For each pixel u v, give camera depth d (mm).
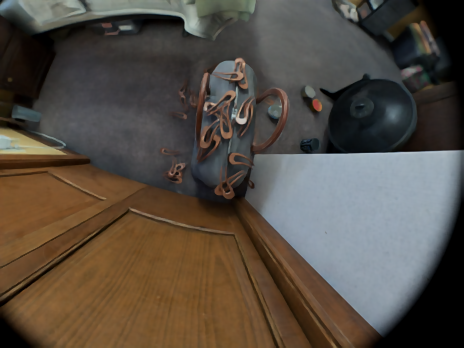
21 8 328
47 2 326
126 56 802
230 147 407
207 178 426
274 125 769
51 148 659
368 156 152
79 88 790
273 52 802
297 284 153
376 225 108
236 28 815
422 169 64
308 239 235
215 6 432
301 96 782
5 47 380
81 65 803
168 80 787
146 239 283
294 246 268
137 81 788
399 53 741
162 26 818
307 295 125
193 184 750
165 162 757
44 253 121
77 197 342
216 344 82
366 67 811
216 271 225
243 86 410
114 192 487
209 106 453
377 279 71
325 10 853
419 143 249
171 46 804
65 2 363
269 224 406
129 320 93
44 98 790
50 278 95
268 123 770
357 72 804
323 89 760
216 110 405
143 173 753
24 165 328
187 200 641
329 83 791
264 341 83
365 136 447
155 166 756
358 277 98
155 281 171
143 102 779
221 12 486
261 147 378
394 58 838
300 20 831
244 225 464
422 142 235
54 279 97
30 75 655
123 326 82
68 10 419
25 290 59
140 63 797
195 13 489
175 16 594
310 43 814
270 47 805
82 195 367
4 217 122
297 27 824
